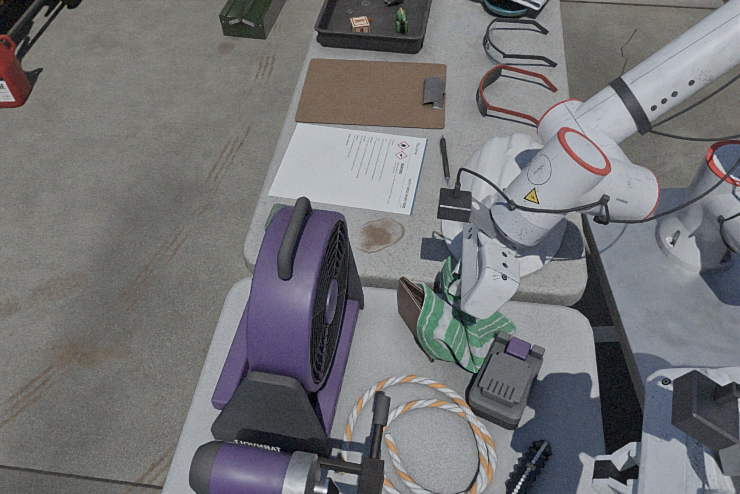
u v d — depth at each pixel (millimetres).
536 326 1050
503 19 1558
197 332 1924
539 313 1066
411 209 1218
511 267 843
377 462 682
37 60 2824
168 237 2163
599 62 2741
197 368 1848
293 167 1297
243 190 2297
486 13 1643
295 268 747
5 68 2502
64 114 2585
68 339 1917
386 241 1168
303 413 810
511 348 954
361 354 1023
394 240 1171
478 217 854
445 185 1258
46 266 2094
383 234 1179
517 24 1609
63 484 1644
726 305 1164
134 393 1802
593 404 963
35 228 2200
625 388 1512
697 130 2456
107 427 1739
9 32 2738
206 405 973
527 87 1448
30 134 2511
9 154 2440
